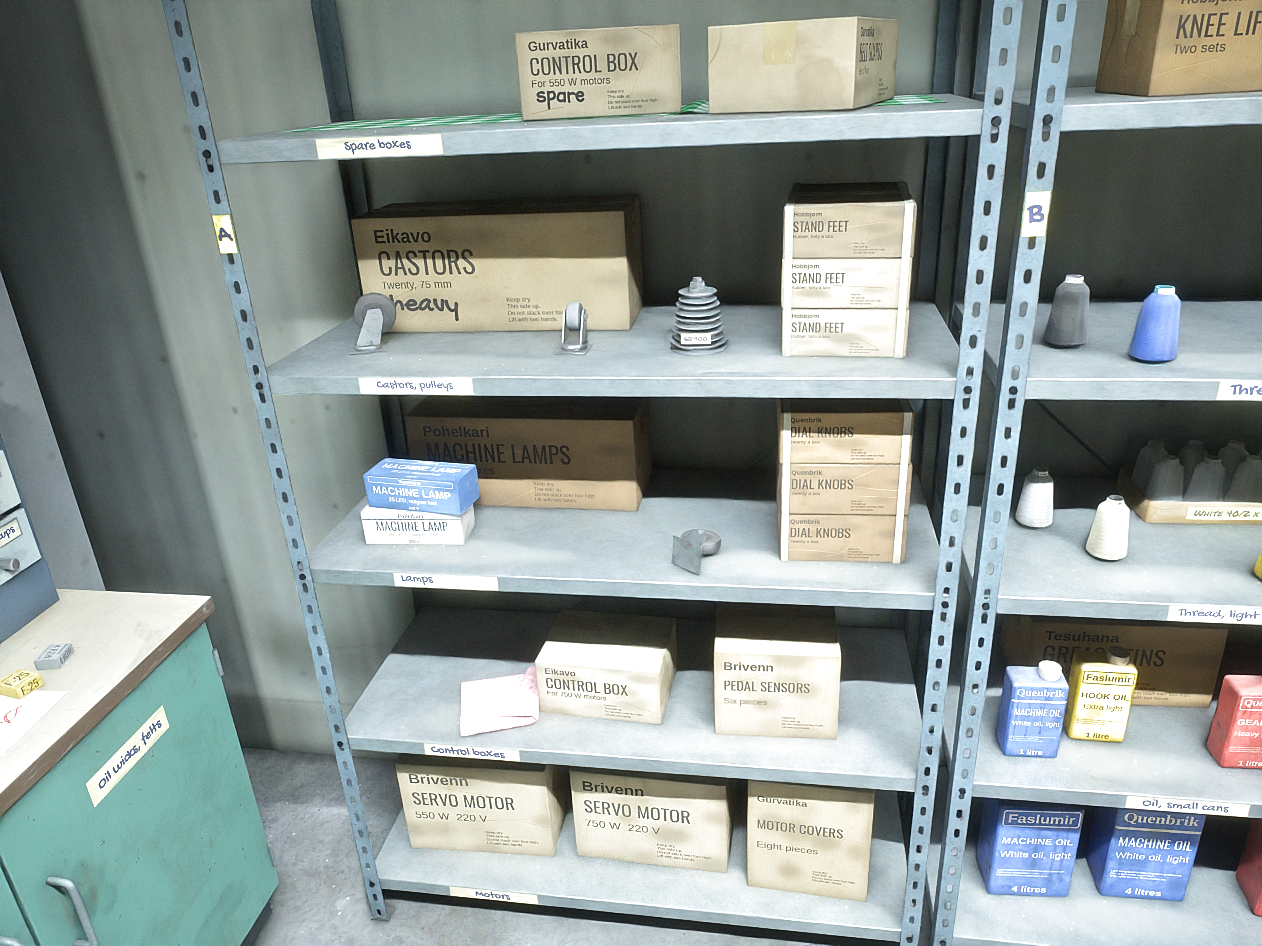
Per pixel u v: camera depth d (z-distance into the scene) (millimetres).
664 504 1889
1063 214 1725
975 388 1372
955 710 1858
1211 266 1720
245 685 2559
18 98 1963
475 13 1747
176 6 1332
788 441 1554
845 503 1590
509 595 2288
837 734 1810
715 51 1345
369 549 1773
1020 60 1633
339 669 2479
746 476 1995
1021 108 1295
